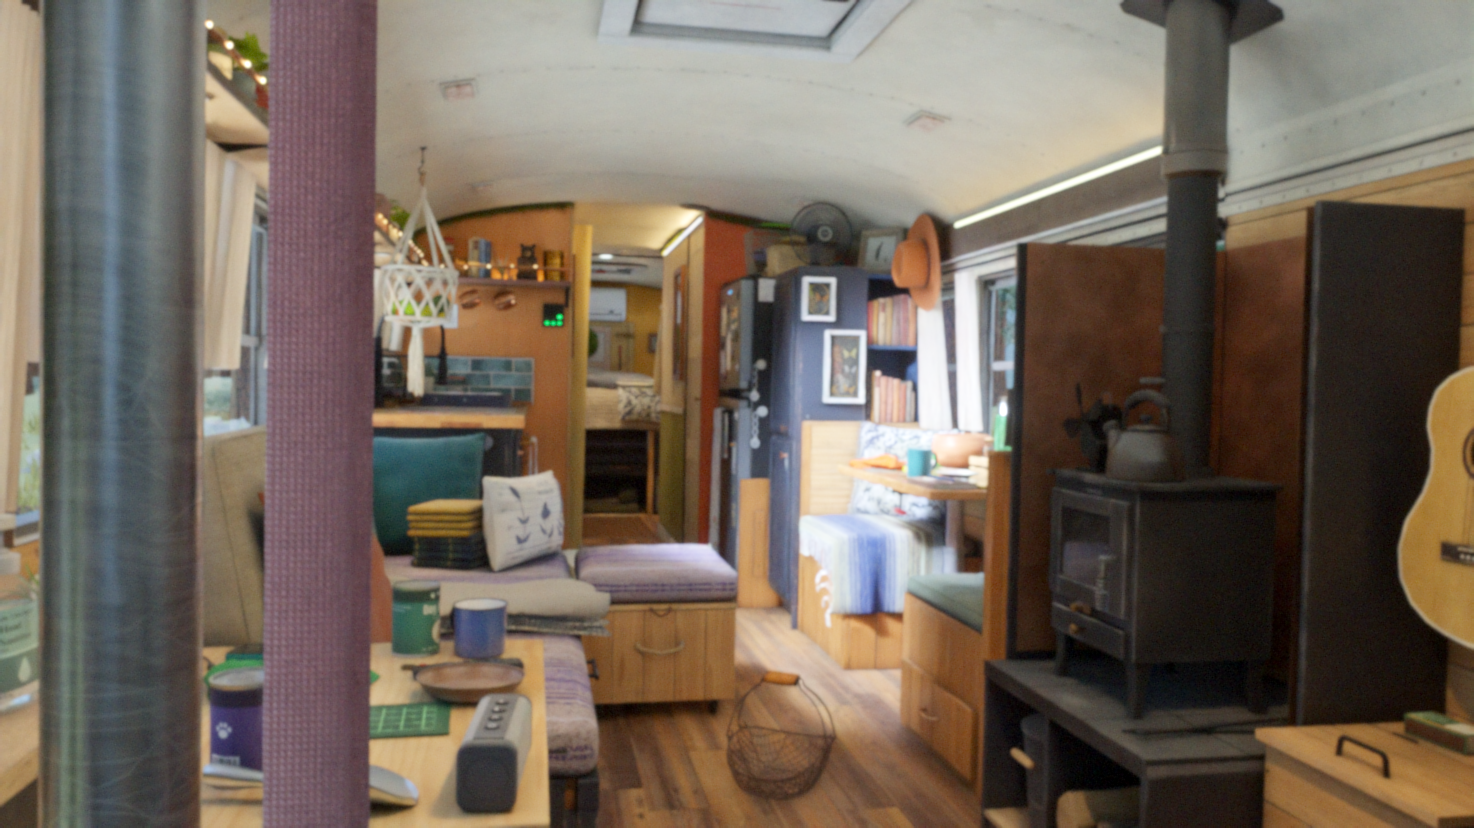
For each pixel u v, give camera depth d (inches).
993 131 127.97
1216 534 81.29
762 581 193.16
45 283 8.71
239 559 67.73
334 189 8.94
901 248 168.95
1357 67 83.67
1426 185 78.49
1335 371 73.56
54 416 8.69
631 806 101.46
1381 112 82.78
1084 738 79.77
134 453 8.76
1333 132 87.75
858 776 110.47
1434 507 70.51
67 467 8.65
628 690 126.34
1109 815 84.07
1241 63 91.99
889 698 138.43
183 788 9.20
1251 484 81.16
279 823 9.01
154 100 8.77
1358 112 85.11
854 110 132.19
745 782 108.17
